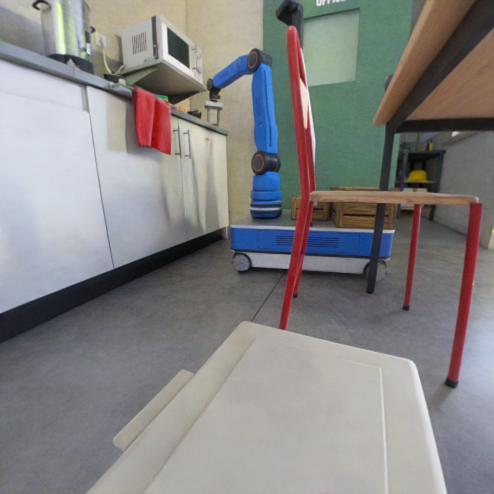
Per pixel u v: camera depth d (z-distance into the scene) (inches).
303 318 34.18
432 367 24.16
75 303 36.93
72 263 33.64
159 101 41.73
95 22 52.10
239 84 81.79
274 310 36.46
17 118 25.42
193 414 8.35
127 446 7.38
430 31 12.99
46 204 29.64
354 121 71.05
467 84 20.02
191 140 58.15
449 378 21.59
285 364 10.61
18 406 19.20
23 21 38.67
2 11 35.35
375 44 63.87
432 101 24.97
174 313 35.67
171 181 52.79
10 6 36.49
